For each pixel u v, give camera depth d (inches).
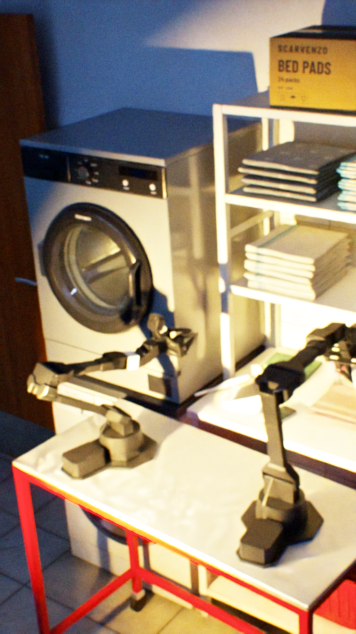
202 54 123.35
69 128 122.98
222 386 122.16
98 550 142.30
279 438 89.56
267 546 88.92
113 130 120.60
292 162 108.33
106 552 141.26
